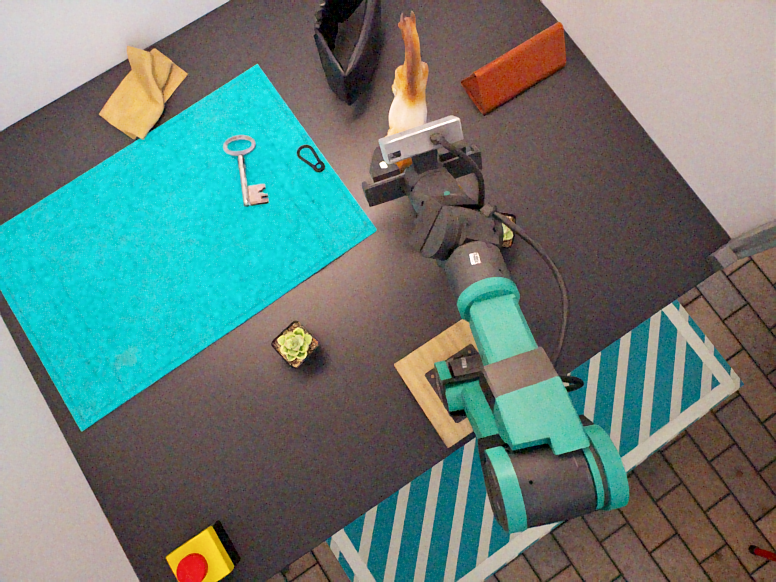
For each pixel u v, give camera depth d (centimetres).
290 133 88.8
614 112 89.2
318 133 89.2
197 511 78.6
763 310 160.9
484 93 85.8
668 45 74.5
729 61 67.5
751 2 60.8
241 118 89.4
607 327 82.8
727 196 80.8
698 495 151.7
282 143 88.5
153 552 77.7
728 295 161.9
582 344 82.4
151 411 81.3
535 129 88.9
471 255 48.3
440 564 148.7
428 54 91.6
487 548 149.3
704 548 149.2
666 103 81.0
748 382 157.2
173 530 78.2
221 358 82.6
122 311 83.7
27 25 76.7
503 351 43.0
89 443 80.6
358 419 80.8
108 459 80.1
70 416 81.3
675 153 85.4
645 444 153.8
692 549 149.2
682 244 85.1
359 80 82.8
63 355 82.6
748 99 68.2
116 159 88.3
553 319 83.1
